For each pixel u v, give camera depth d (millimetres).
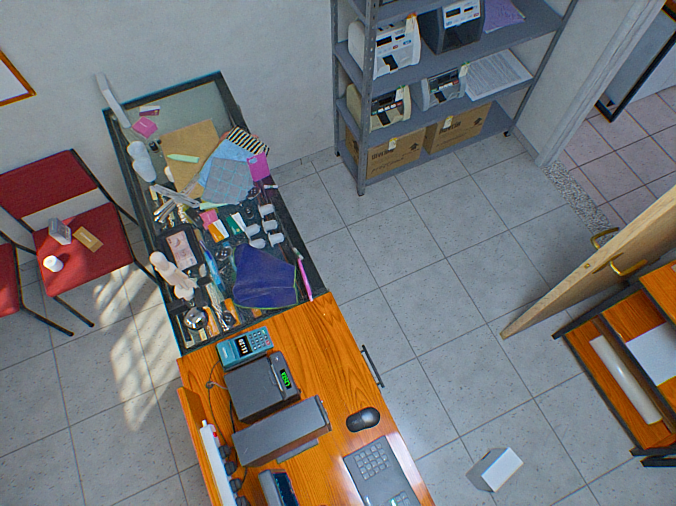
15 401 2406
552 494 2210
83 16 1677
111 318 2593
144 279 2691
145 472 2260
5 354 2510
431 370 2461
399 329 2556
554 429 2333
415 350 2506
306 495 1371
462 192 2930
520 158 3039
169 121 2254
